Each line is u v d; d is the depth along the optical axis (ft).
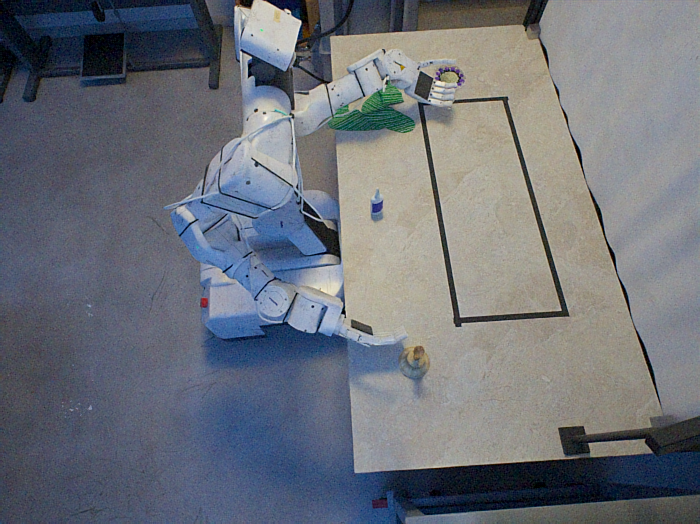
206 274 5.508
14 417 6.023
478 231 4.280
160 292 6.730
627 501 2.973
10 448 5.862
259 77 2.939
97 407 6.054
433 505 4.909
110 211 7.345
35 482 5.687
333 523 5.426
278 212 4.171
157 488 5.627
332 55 5.299
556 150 4.655
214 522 5.458
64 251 7.055
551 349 3.796
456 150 4.683
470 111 4.897
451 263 4.148
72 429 5.943
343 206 4.429
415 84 4.502
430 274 4.106
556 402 3.617
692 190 3.155
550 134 4.743
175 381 6.175
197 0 7.496
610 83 4.014
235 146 2.792
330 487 5.589
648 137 3.567
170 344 6.394
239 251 3.574
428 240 4.252
